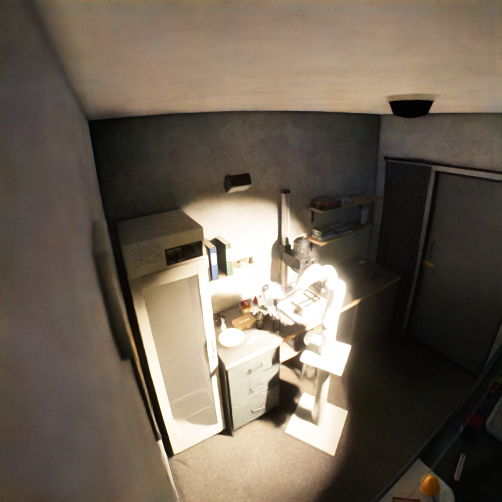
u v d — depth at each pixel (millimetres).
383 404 2524
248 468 2093
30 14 233
